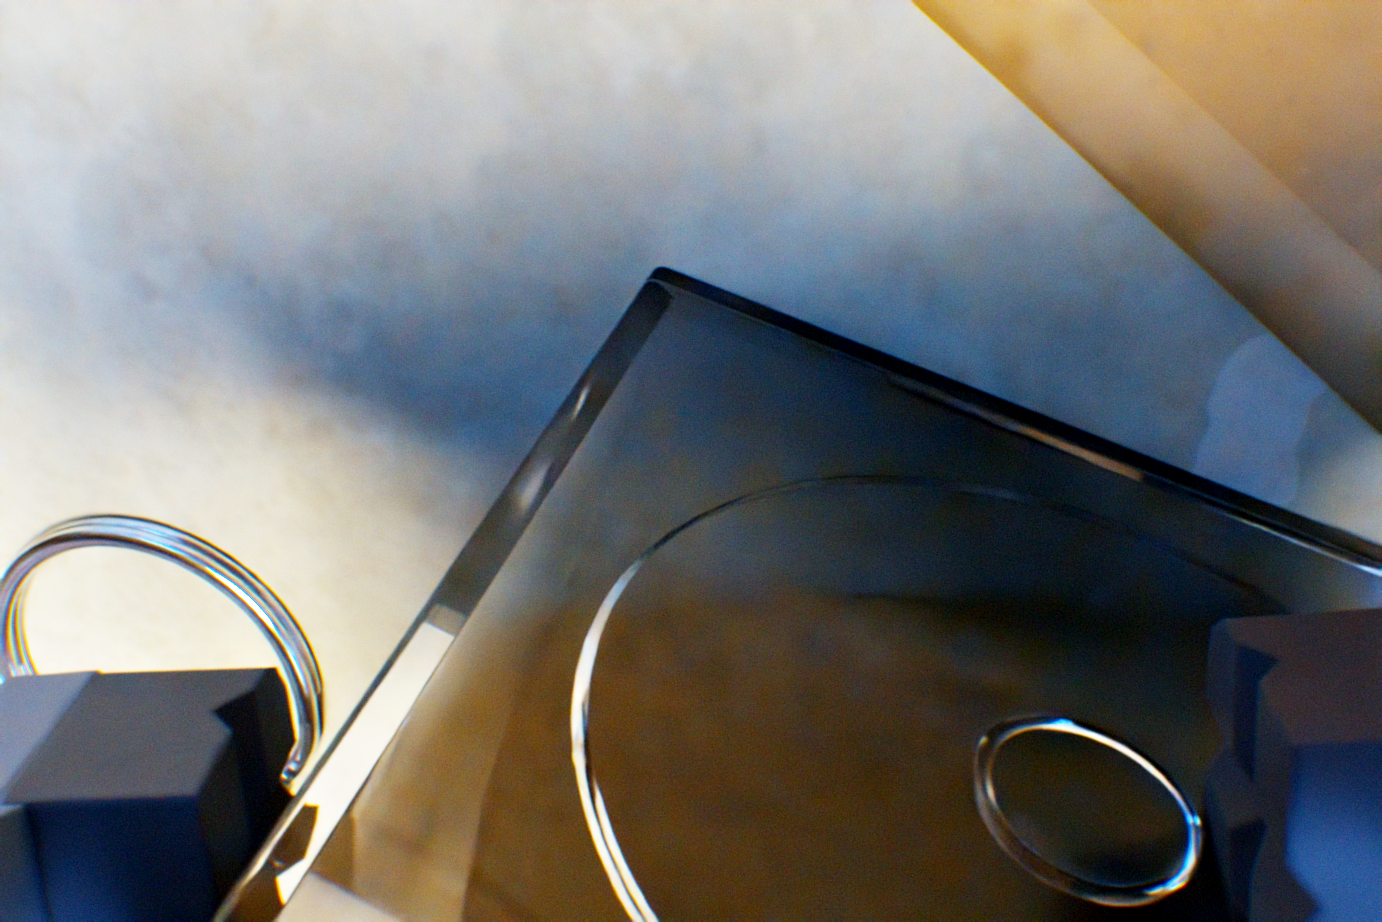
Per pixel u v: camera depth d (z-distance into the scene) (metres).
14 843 0.092
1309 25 0.123
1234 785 0.106
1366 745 0.090
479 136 0.143
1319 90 0.124
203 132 0.149
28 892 0.093
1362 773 0.091
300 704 0.172
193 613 0.174
